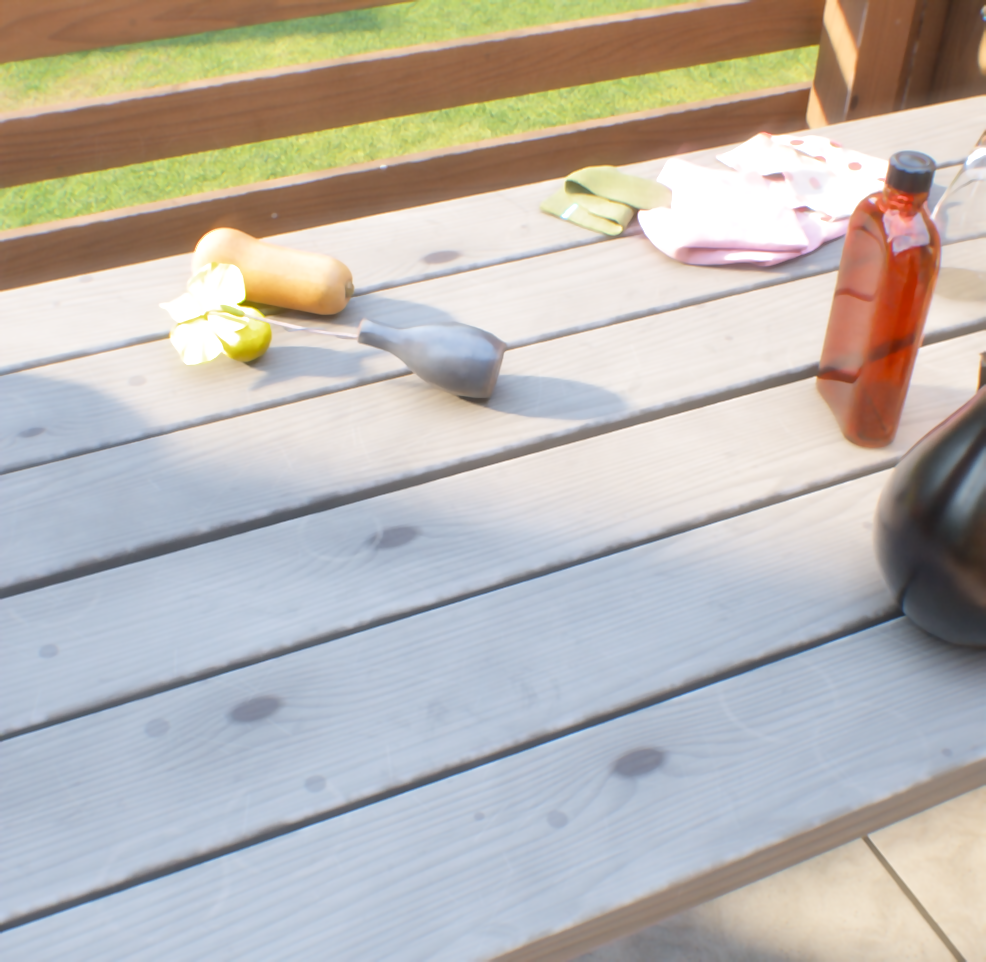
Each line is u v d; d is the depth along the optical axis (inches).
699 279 47.53
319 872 29.04
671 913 29.85
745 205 49.43
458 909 28.45
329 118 71.29
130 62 131.22
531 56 74.15
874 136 56.41
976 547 31.56
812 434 41.00
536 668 33.62
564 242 49.21
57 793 30.41
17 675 33.01
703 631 34.70
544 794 30.74
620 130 79.60
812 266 48.39
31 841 29.44
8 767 30.92
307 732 31.92
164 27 64.77
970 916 62.27
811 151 53.78
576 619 34.92
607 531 37.49
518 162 77.94
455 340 40.62
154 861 29.16
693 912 62.16
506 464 39.57
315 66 69.46
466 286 46.80
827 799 30.80
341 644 34.07
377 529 37.32
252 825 29.92
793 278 48.01
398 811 30.29
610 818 30.28
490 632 34.50
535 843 29.74
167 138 68.17
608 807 30.51
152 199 110.90
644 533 37.51
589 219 50.20
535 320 45.31
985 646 33.72
